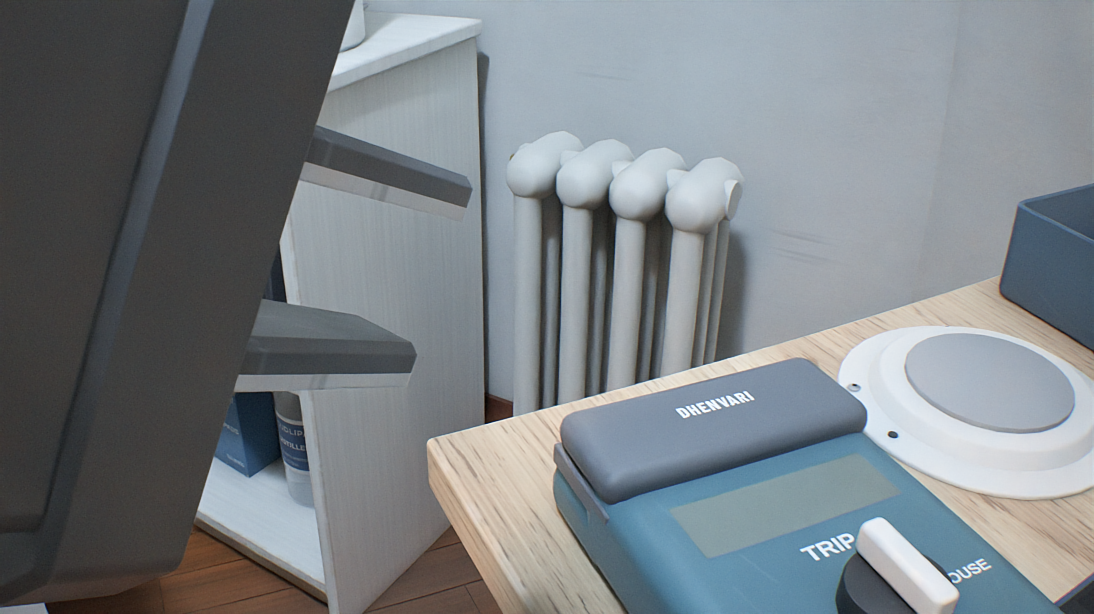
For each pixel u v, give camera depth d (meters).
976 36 0.750
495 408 1.358
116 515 0.119
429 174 0.165
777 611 0.212
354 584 1.173
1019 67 0.709
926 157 0.835
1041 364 0.325
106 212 0.107
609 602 0.267
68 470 0.112
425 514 1.280
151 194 0.108
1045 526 0.263
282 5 0.112
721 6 0.920
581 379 1.029
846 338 0.385
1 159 0.096
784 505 0.246
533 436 0.346
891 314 0.398
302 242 0.937
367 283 1.042
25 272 0.102
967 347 0.343
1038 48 0.684
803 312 0.989
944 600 0.183
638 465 0.260
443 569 1.272
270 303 0.176
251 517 1.293
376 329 0.184
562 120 1.105
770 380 0.290
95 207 0.106
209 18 0.106
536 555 0.289
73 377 0.111
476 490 0.321
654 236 0.940
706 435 0.268
